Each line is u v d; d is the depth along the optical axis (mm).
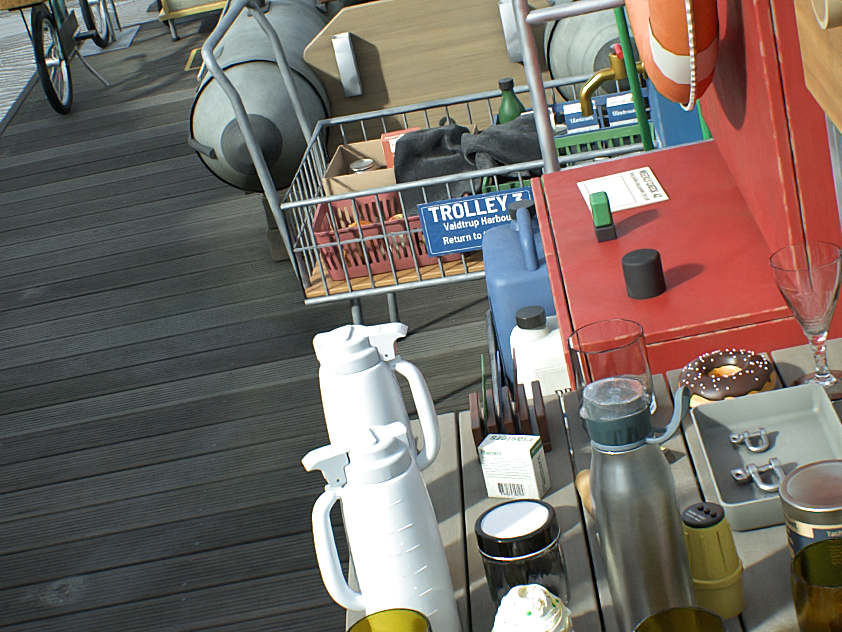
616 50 3227
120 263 5513
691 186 2702
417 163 4132
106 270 5481
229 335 4814
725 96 2524
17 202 6327
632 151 3774
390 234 3895
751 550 1751
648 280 2355
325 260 3980
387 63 4924
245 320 4886
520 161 4046
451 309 4665
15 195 6402
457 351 4420
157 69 7656
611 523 1546
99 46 8145
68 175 6492
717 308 2292
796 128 2111
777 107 2102
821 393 1948
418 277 3927
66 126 7116
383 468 1612
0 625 3668
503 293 3398
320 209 4095
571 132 4111
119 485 4135
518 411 2096
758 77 2144
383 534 1625
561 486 1941
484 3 4868
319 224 4045
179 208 5886
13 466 4343
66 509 4079
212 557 3741
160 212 5889
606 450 1529
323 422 4212
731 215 2565
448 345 4463
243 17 5291
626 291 2386
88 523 3993
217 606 3558
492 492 1946
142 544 3854
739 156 2501
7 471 4325
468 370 4309
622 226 2613
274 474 4024
